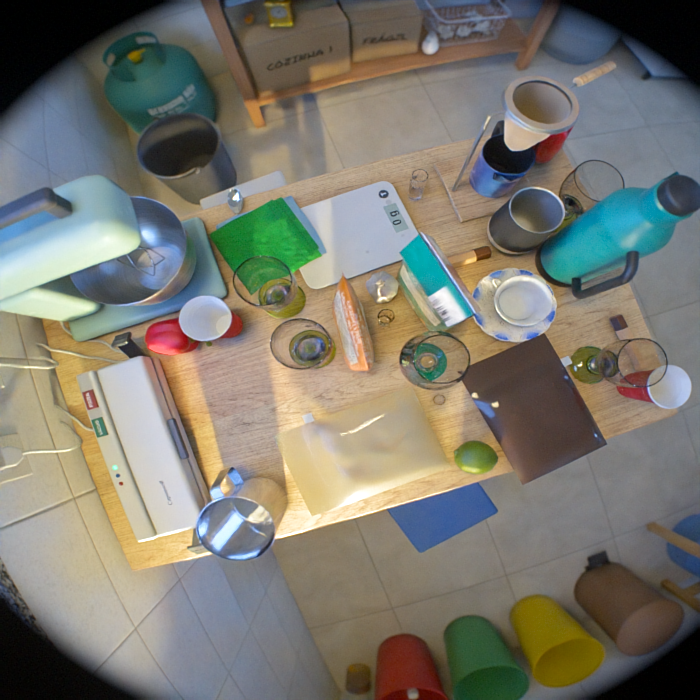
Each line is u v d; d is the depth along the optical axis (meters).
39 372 0.672
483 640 1.216
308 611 1.399
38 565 0.502
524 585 1.403
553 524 1.416
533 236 0.594
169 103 1.211
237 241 0.690
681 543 1.210
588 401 0.687
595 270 0.581
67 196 0.413
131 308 0.667
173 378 0.690
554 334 0.694
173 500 0.613
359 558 1.411
